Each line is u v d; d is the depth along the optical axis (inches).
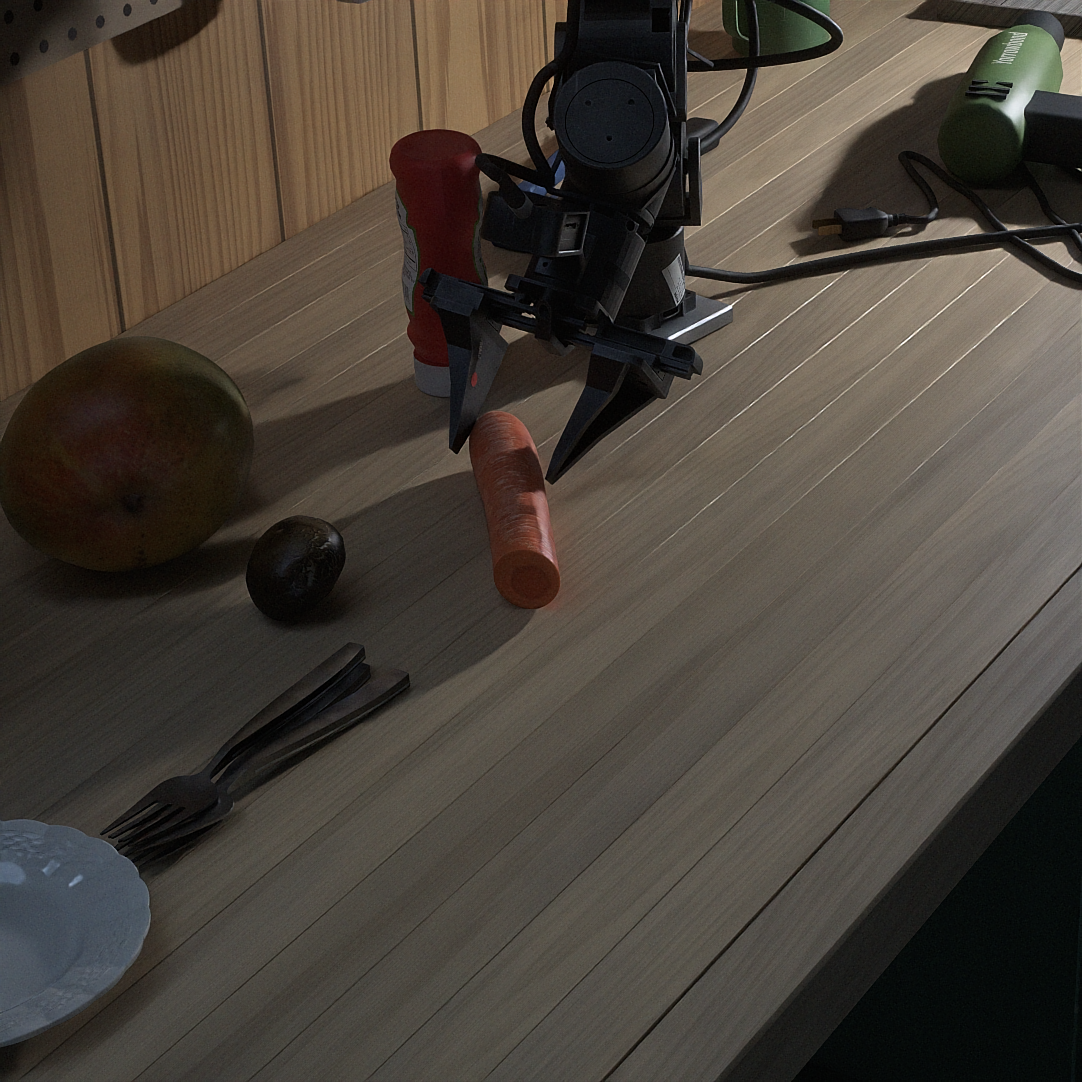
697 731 51.74
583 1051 43.64
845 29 87.86
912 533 58.15
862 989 47.13
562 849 48.57
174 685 54.16
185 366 57.35
